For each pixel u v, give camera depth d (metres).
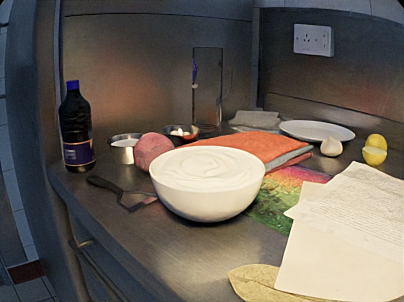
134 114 0.723
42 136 0.584
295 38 0.839
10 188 1.185
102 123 0.673
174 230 0.387
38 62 0.533
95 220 0.405
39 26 0.507
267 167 0.541
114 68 0.655
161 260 0.331
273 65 0.963
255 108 1.062
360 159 0.626
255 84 1.037
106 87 0.655
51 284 1.232
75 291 0.731
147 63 0.708
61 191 0.519
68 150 0.523
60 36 0.551
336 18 0.752
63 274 0.783
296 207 0.437
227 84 0.905
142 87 0.717
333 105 0.827
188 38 0.765
